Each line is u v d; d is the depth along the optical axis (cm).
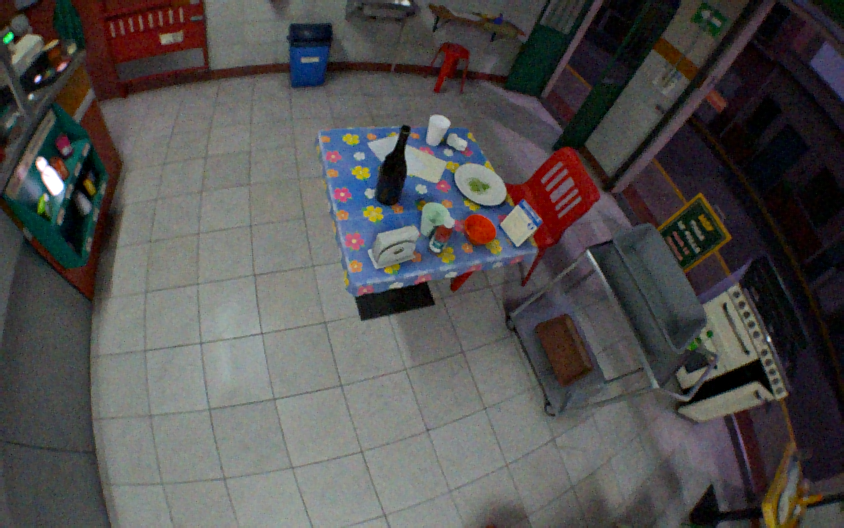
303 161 210.9
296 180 200.7
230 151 198.9
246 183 188.8
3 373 42.6
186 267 149.2
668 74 206.0
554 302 185.0
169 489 90.1
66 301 93.3
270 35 228.0
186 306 138.8
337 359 150.0
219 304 145.6
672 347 91.3
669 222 232.6
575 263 128.5
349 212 105.5
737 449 172.1
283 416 127.7
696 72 184.9
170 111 204.1
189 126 201.0
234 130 210.2
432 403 150.4
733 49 151.3
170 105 207.6
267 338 145.0
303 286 165.1
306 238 180.7
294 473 115.0
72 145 98.4
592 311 209.1
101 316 117.1
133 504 78.0
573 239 242.6
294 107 239.8
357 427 134.8
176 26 175.2
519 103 344.4
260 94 239.4
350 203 107.6
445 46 277.1
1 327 46.2
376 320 166.6
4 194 52.2
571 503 133.2
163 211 160.7
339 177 112.4
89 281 117.2
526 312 175.9
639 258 132.3
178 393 115.9
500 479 135.5
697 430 175.4
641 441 162.3
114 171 153.7
